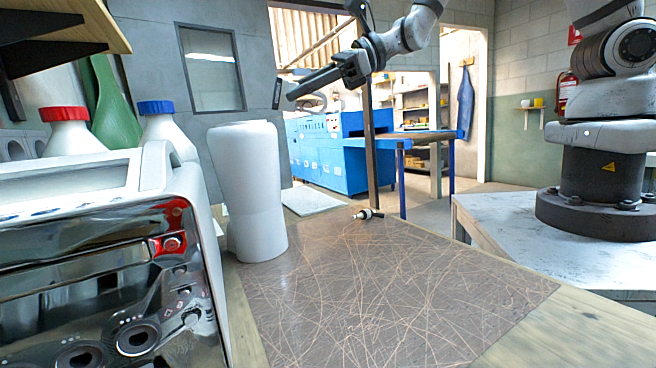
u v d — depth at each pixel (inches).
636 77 14.76
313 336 9.49
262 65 73.40
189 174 9.36
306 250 16.02
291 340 9.41
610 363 7.47
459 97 147.98
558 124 18.09
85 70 31.68
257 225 14.73
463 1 116.46
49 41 18.80
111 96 32.69
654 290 11.58
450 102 159.02
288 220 21.55
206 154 65.79
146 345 6.44
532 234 17.42
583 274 13.01
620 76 15.09
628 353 7.70
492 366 7.75
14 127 18.42
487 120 137.96
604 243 15.49
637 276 12.47
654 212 14.95
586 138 15.65
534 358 7.85
